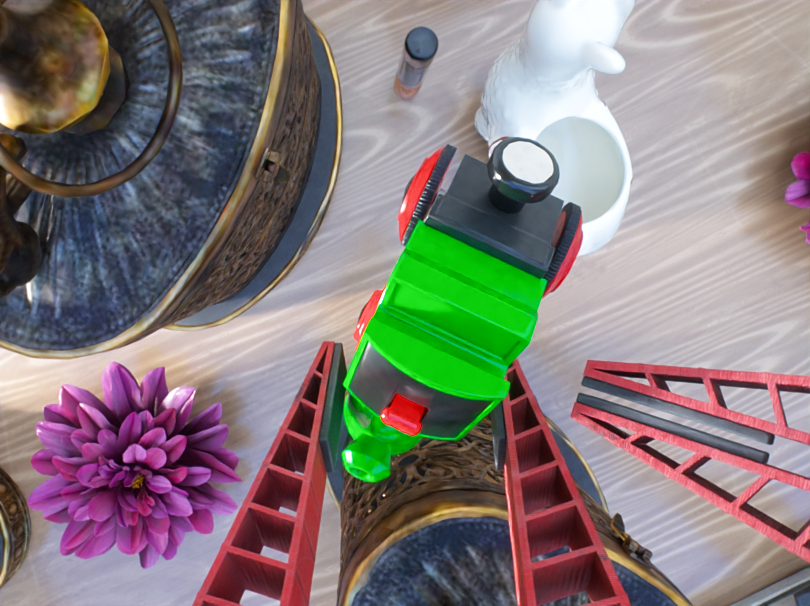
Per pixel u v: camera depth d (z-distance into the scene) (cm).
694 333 47.9
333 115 41.4
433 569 24.2
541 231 11.5
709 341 48.1
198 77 21.3
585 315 47.2
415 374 10.2
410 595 24.3
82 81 17.4
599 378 11.7
